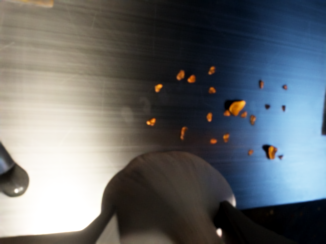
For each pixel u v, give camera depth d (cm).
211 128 46.7
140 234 17.0
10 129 34.9
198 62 44.4
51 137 37.0
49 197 37.7
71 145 38.1
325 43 55.3
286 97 52.6
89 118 38.7
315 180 58.3
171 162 17.4
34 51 35.1
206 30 44.4
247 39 47.7
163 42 41.8
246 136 49.8
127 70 40.1
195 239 14.8
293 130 54.2
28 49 34.8
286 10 50.4
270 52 49.9
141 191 17.0
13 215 36.1
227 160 48.7
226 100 47.3
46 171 37.2
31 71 35.2
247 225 14.1
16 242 119.5
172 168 17.3
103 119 39.5
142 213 16.9
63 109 37.2
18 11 33.9
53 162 37.4
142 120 41.8
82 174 39.1
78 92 37.7
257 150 51.1
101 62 38.5
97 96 38.8
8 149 35.1
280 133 52.9
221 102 46.9
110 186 18.0
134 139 41.6
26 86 35.2
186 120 44.7
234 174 49.6
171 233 16.1
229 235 14.7
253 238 12.9
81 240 13.3
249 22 47.5
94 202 40.2
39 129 36.3
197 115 45.4
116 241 16.3
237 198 50.4
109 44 38.7
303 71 53.6
